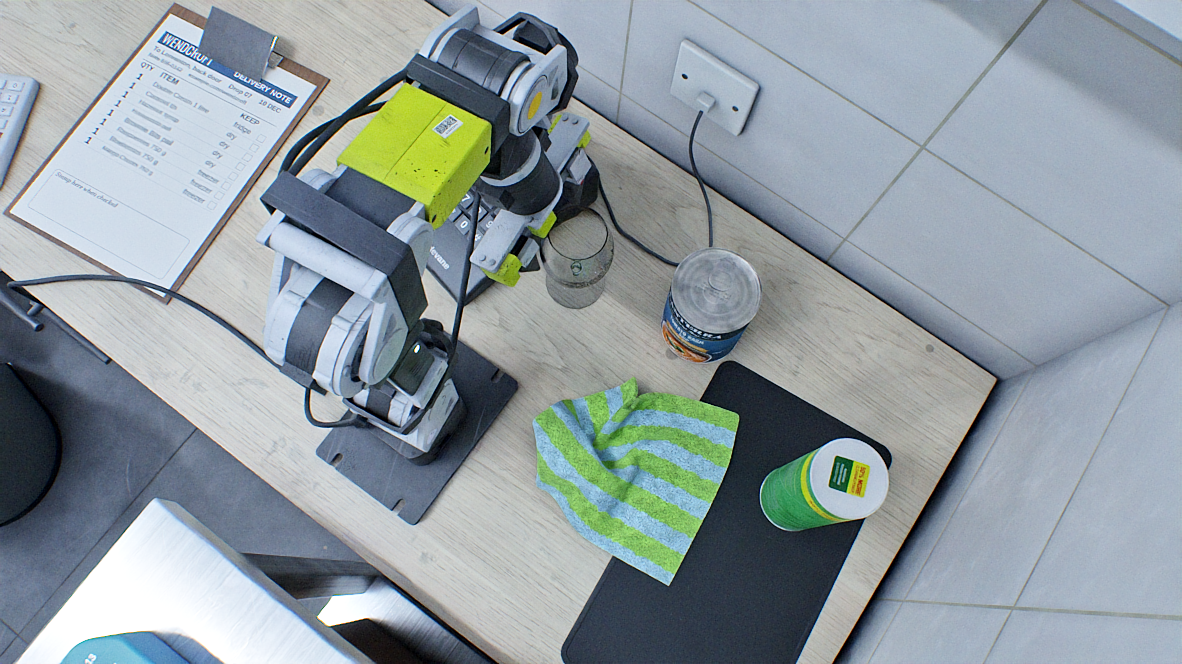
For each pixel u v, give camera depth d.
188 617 0.645
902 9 0.590
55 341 1.611
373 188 0.493
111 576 0.651
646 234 0.920
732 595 0.812
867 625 0.825
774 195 0.902
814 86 0.717
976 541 0.718
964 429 0.873
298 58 0.964
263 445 0.834
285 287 0.501
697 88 0.811
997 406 0.886
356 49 0.971
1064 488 0.633
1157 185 0.575
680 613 0.805
